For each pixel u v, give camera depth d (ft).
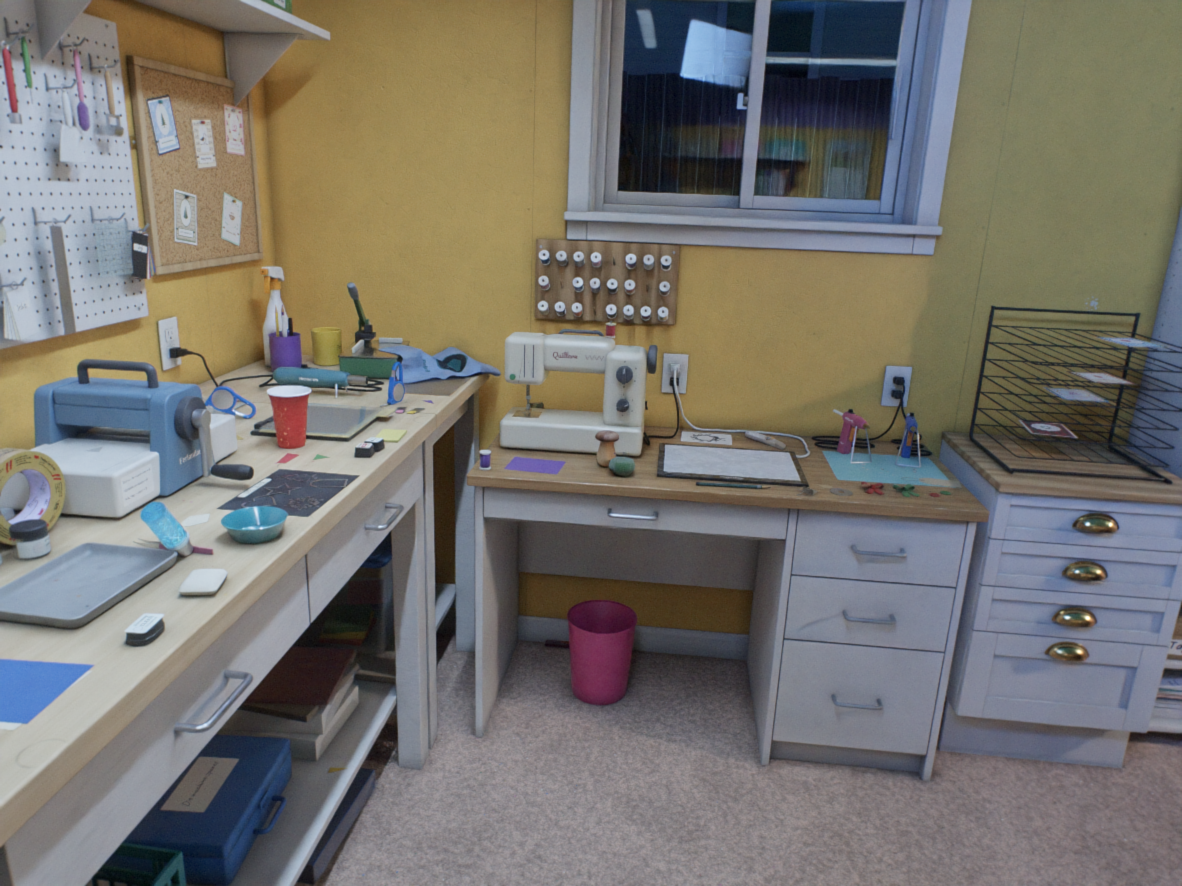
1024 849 6.252
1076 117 6.977
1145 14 6.719
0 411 4.845
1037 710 6.913
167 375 6.436
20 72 4.721
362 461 5.101
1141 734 7.679
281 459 5.079
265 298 7.899
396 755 7.021
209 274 6.924
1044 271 7.339
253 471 4.584
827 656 6.721
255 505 4.344
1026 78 6.937
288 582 4.001
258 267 7.728
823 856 6.113
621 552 8.406
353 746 6.093
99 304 5.496
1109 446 7.405
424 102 7.502
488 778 6.789
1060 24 6.802
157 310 6.258
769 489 6.457
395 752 7.057
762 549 7.924
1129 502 6.354
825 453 7.418
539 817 6.389
